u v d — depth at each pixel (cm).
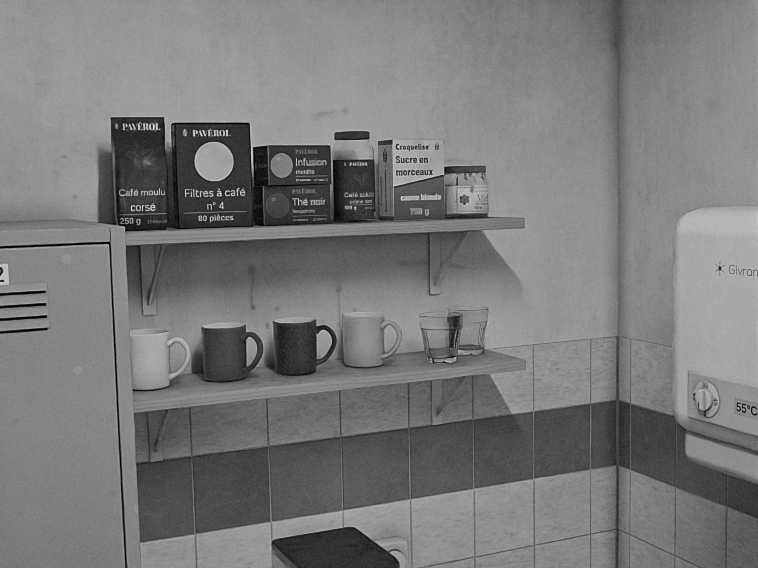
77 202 176.5
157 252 183.0
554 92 215.4
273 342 193.6
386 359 197.5
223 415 190.4
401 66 200.1
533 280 216.9
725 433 155.5
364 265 200.2
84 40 174.8
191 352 187.1
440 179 191.6
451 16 203.8
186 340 186.5
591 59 218.6
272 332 193.4
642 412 221.0
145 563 186.4
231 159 175.1
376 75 198.0
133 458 136.6
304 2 190.8
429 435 209.2
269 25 188.3
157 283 183.5
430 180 190.7
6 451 129.7
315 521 200.0
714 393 155.5
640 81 215.1
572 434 224.2
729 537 198.7
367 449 203.5
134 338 170.1
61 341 131.5
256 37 187.5
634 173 218.9
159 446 185.4
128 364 135.4
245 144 175.8
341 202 184.2
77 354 132.5
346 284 198.9
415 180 189.2
